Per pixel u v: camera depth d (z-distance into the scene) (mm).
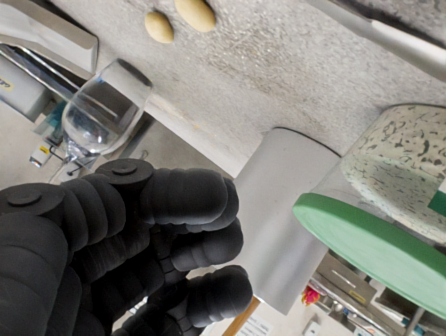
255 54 313
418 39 194
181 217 81
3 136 2603
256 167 401
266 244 369
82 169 2717
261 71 332
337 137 353
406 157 223
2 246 60
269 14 256
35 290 58
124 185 78
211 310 110
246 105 421
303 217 277
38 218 67
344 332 3204
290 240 372
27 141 2635
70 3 488
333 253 3169
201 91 471
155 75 531
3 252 59
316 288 2607
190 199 79
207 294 110
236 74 368
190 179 80
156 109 712
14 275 56
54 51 718
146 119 2808
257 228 373
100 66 686
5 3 515
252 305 397
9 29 669
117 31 470
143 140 2079
